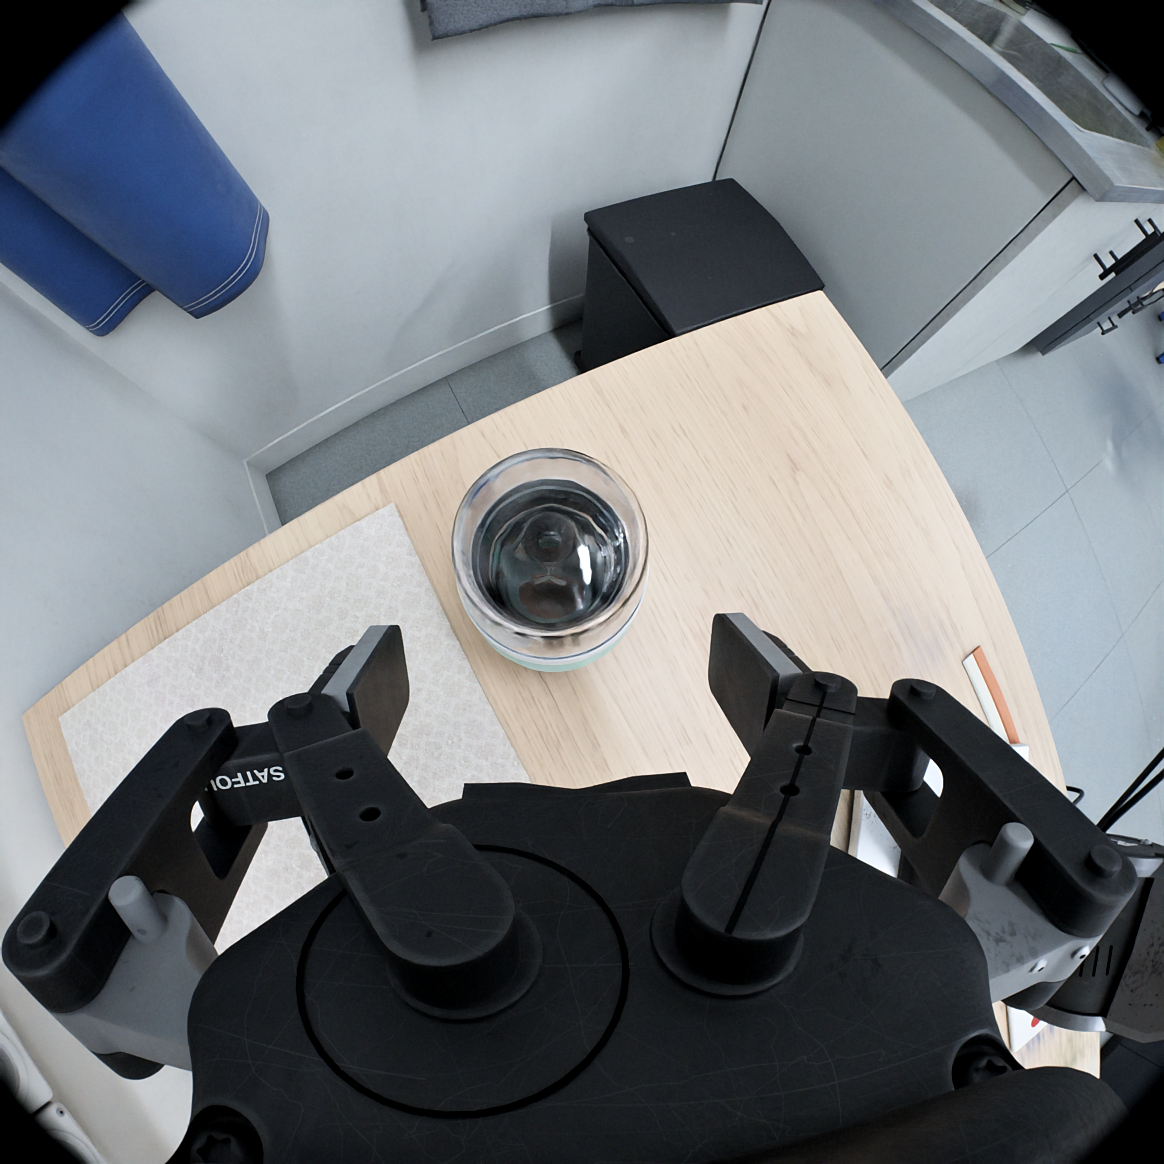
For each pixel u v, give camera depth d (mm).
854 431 309
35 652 307
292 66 333
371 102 433
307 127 422
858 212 593
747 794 56
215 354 680
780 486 301
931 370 847
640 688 283
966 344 759
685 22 452
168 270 389
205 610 278
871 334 725
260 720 269
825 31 401
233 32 255
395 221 645
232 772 75
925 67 336
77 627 373
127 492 532
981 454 1148
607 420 302
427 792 269
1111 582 1127
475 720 275
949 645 294
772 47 488
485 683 280
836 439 307
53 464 393
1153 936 103
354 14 306
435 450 296
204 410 776
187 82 278
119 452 534
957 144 382
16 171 190
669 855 55
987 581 301
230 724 77
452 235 730
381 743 105
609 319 826
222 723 76
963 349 790
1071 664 1087
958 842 63
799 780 58
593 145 655
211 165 343
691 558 293
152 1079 200
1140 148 277
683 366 309
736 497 299
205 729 74
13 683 270
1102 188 256
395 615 280
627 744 279
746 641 111
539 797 66
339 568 282
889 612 295
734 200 687
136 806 54
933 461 310
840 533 299
